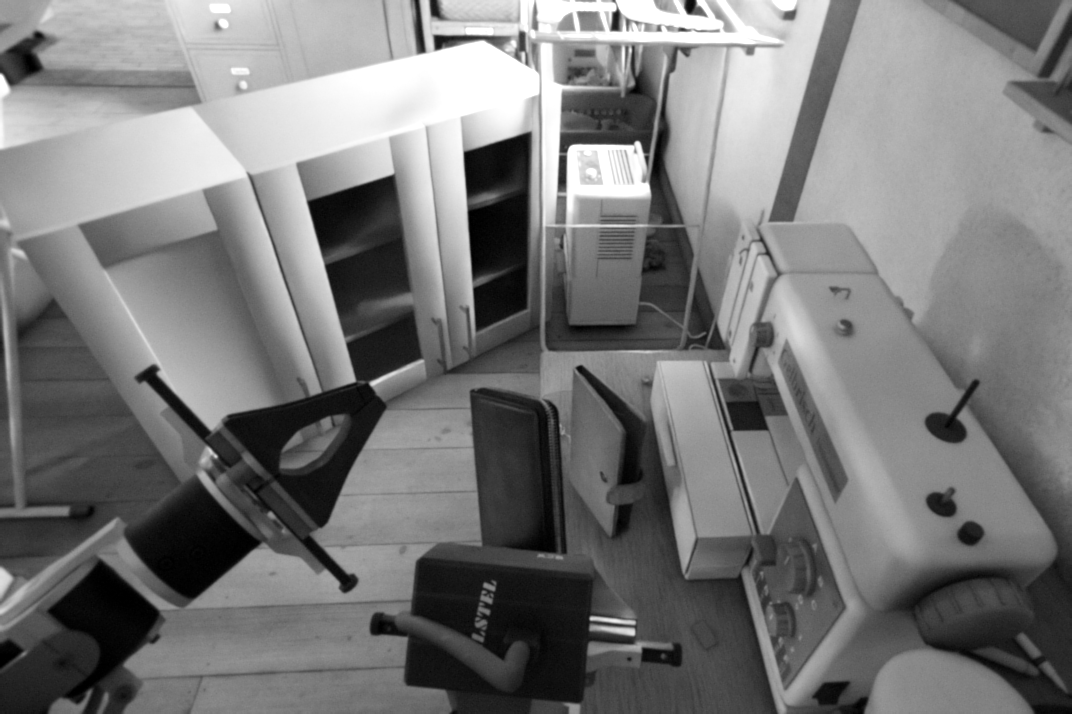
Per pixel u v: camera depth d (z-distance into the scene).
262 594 1.427
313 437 1.745
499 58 1.678
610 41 1.170
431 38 2.881
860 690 0.532
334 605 1.414
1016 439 0.772
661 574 0.675
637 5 1.597
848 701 0.550
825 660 0.486
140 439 1.721
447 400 1.858
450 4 2.811
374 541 1.529
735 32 1.795
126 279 1.194
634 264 1.909
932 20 0.919
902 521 0.398
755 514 0.633
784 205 1.465
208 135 1.314
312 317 1.507
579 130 2.768
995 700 0.368
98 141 1.272
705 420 0.717
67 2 4.306
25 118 3.058
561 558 0.252
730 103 1.851
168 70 3.517
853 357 0.501
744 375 0.670
